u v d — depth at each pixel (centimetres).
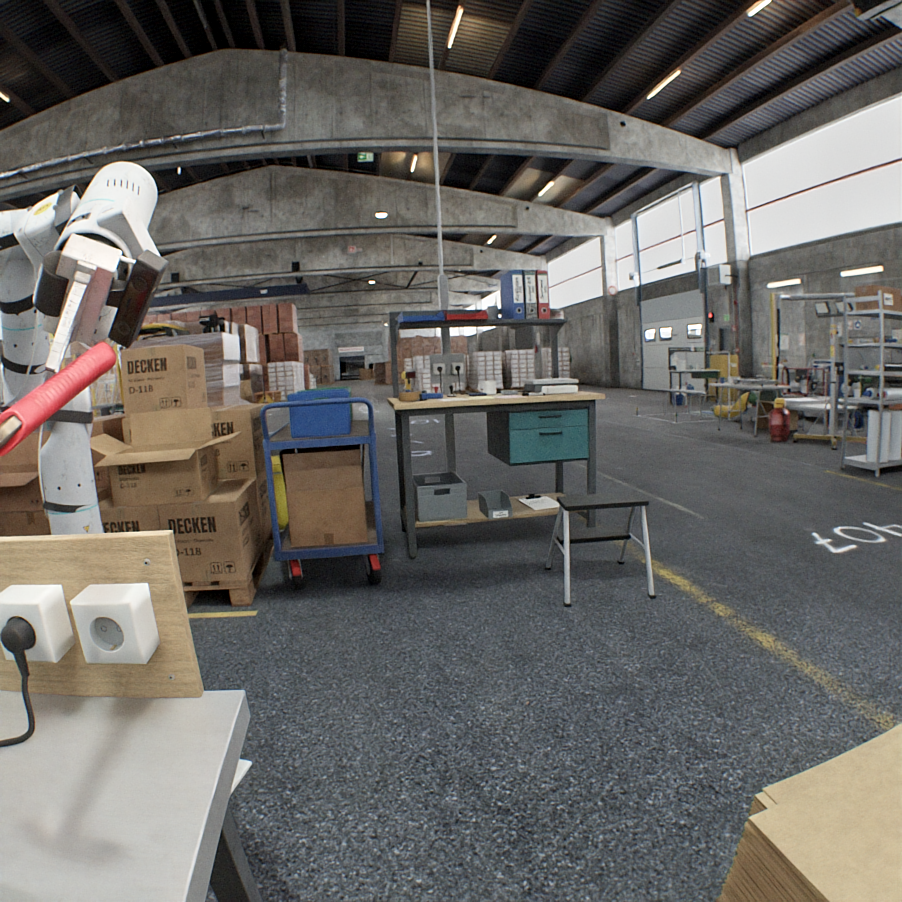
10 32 695.8
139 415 276.4
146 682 55.0
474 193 2082.8
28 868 27.5
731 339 1443.9
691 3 788.4
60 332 43.7
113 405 400.8
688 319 1711.0
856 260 991.6
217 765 44.9
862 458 474.7
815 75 852.8
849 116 910.7
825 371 1063.5
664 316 1859.5
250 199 1966.2
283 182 1976.5
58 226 54.5
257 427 323.0
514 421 320.4
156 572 53.6
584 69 1122.4
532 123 1253.5
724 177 1356.9
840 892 46.3
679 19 847.2
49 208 56.4
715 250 1539.4
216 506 249.9
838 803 63.2
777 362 1016.2
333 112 1178.1
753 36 830.4
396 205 2058.6
